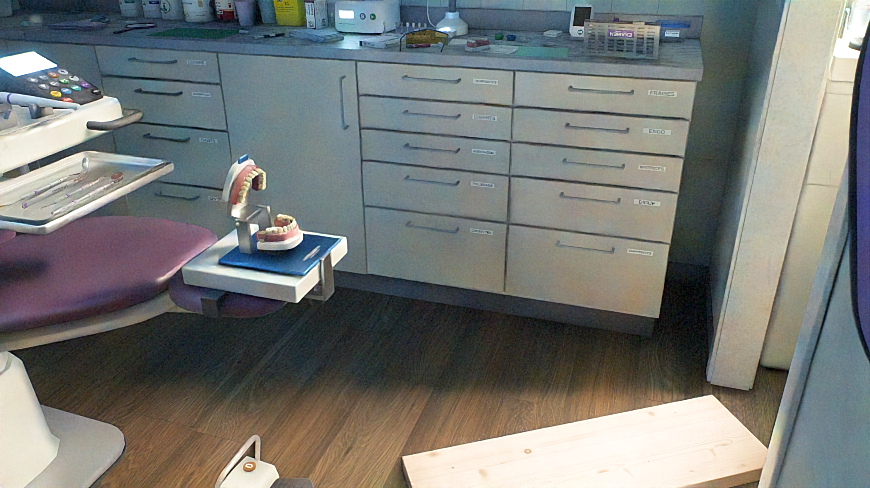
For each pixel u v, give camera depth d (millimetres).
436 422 1901
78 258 1276
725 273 2078
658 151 1951
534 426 1885
